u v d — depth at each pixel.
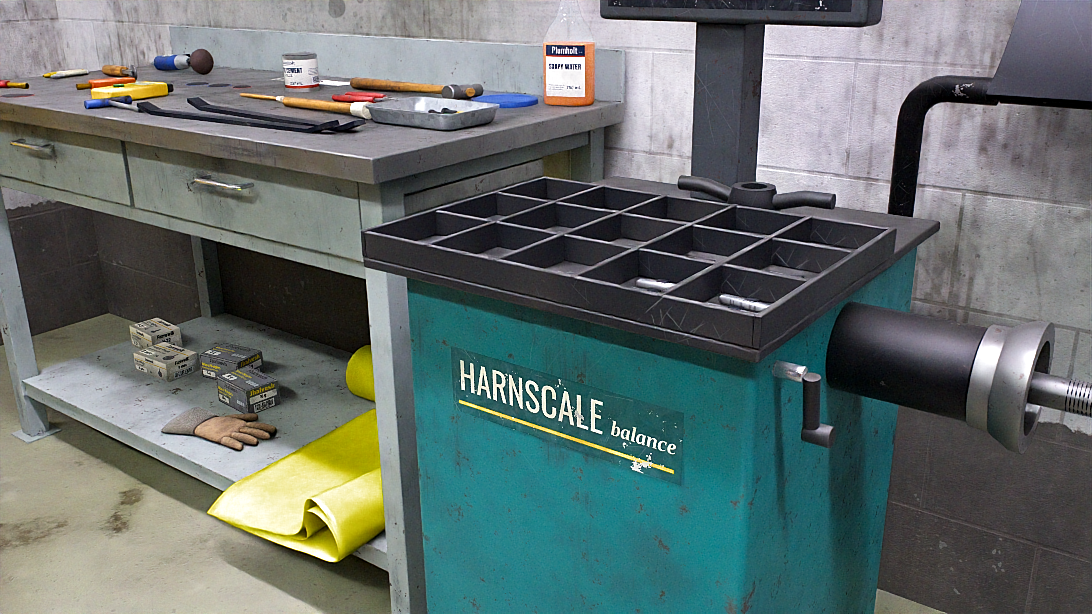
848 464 1.322
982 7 1.528
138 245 3.228
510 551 1.301
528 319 1.168
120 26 2.944
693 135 1.497
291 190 1.639
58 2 3.113
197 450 2.144
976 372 1.063
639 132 1.962
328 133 1.633
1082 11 1.343
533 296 1.103
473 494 1.314
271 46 2.510
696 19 1.422
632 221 1.306
